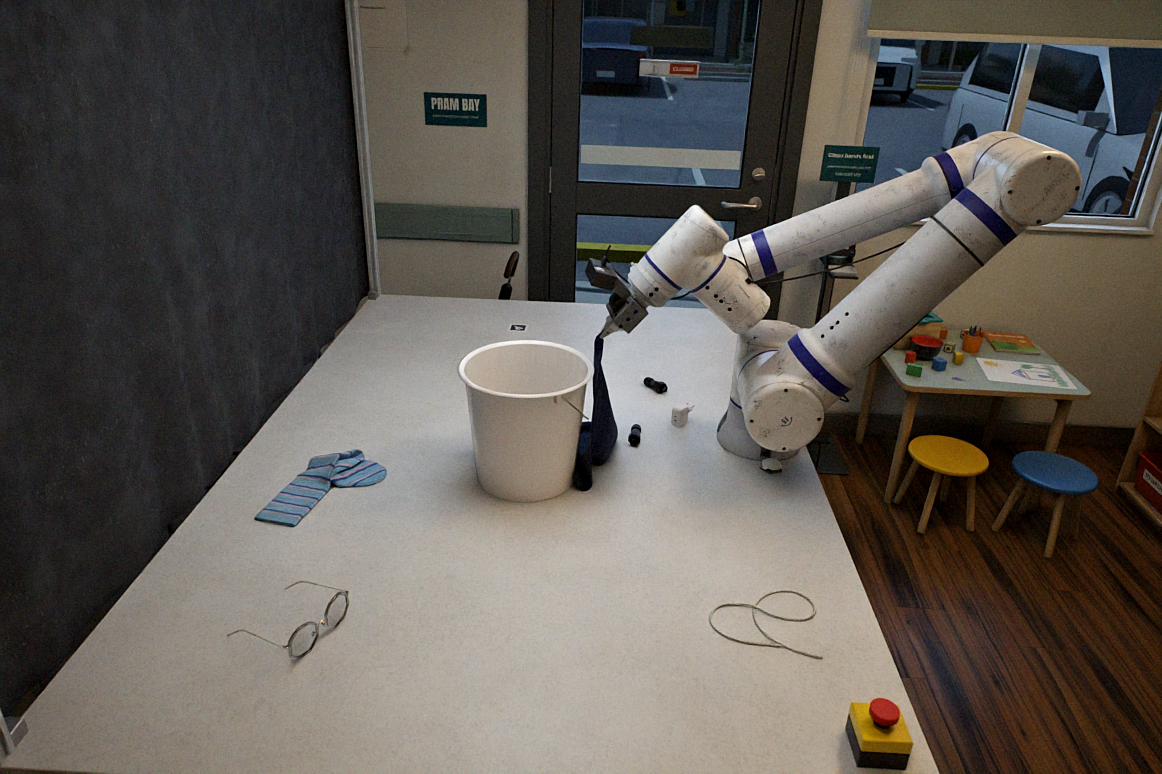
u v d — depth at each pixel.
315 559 1.500
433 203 3.280
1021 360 3.096
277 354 2.045
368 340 2.432
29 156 1.138
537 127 3.115
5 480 1.118
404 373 2.233
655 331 2.570
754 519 1.659
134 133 1.391
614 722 1.186
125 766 1.094
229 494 1.681
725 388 2.211
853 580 1.494
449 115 3.126
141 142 1.421
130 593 1.401
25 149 1.130
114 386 1.363
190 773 1.088
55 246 1.197
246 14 1.779
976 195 1.475
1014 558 2.833
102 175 1.313
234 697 1.205
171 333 1.527
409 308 2.685
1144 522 3.058
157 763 1.100
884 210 1.623
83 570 1.316
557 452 1.650
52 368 1.212
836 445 3.514
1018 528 2.997
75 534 1.290
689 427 2.005
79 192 1.256
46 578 1.216
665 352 2.421
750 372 1.724
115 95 1.326
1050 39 2.832
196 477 1.640
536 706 1.208
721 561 1.532
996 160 1.481
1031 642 2.460
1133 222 3.205
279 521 1.588
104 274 1.332
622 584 1.464
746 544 1.582
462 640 1.325
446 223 3.292
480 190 3.247
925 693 2.265
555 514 1.653
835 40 2.944
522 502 1.688
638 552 1.549
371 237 2.683
